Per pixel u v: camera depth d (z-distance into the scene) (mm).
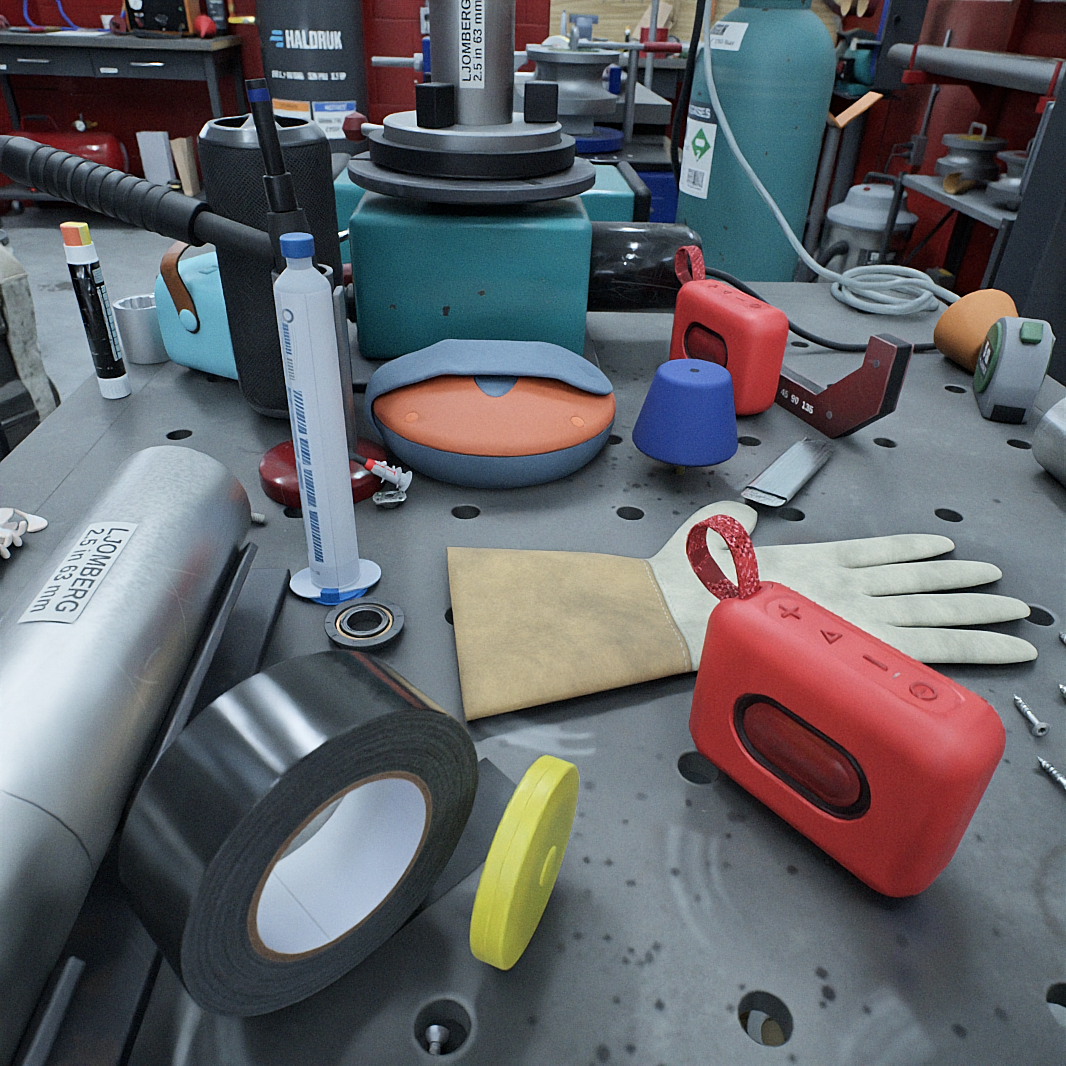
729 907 291
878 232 3402
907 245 3516
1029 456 593
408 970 268
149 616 294
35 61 3913
